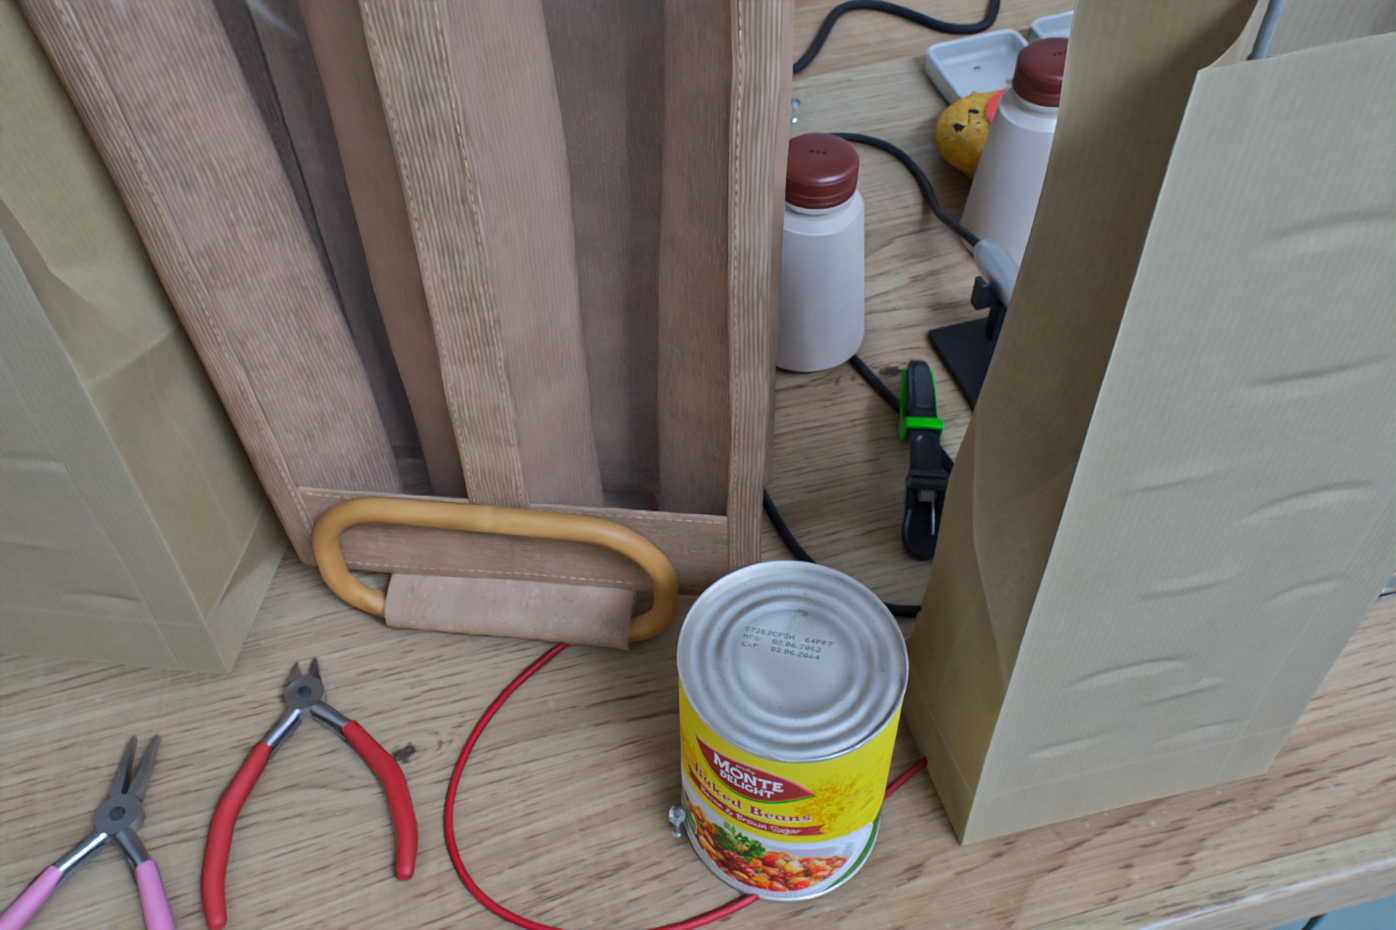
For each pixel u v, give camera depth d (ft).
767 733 1.347
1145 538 1.192
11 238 1.299
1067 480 1.237
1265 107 0.871
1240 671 1.449
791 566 1.488
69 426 1.439
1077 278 1.105
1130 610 1.285
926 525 1.907
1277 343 1.035
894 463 2.023
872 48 2.801
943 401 2.109
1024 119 2.147
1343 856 1.603
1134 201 1.034
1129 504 1.148
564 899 1.577
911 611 1.822
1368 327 1.048
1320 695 1.744
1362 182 0.936
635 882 1.588
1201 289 0.974
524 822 1.642
